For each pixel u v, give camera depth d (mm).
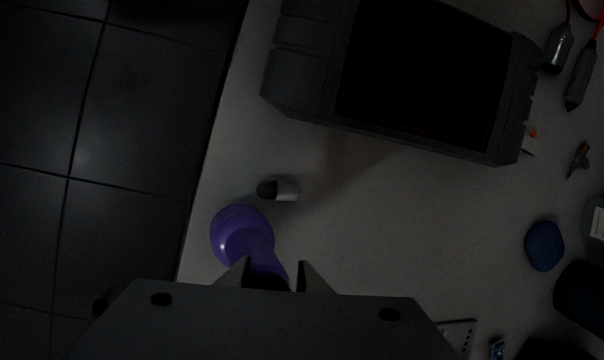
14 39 938
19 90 975
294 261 339
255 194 316
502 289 423
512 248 413
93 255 1141
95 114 1058
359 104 286
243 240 259
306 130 316
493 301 422
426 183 360
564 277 442
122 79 1060
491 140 327
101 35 1014
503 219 399
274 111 306
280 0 287
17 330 1109
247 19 284
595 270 421
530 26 358
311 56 266
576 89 371
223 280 167
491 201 388
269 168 315
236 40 286
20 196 1038
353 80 280
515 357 462
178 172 1166
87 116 1053
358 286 363
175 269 315
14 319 1100
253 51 291
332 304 124
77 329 1171
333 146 326
